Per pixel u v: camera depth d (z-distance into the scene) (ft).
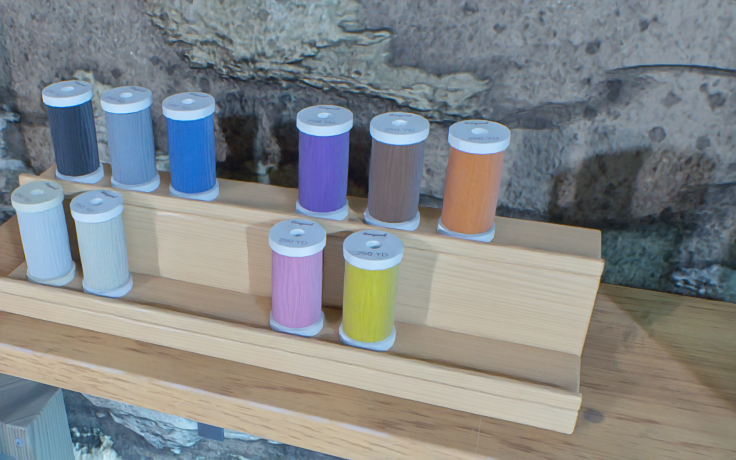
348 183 1.747
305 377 1.290
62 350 1.381
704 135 1.430
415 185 1.259
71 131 1.439
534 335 1.249
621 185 1.517
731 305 1.393
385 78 1.536
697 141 1.438
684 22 1.361
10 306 1.469
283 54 1.608
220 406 1.276
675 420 1.169
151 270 1.481
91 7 1.766
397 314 1.326
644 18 1.378
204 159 1.378
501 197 1.609
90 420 2.578
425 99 1.542
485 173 1.188
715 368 1.259
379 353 1.217
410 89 1.537
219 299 1.405
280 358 1.286
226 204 1.350
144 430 2.394
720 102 1.399
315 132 1.248
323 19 1.558
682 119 1.436
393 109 1.612
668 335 1.333
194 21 1.652
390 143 1.211
